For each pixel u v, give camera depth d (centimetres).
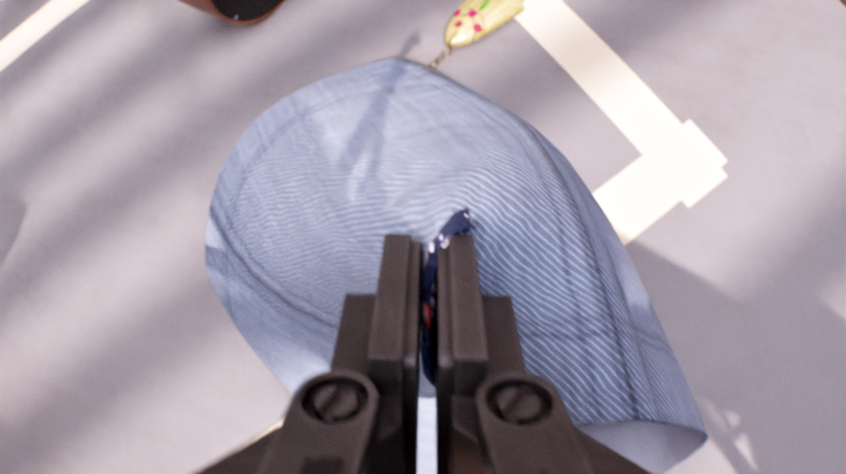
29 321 30.4
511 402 8.0
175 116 33.5
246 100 33.3
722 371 26.8
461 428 8.2
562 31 32.9
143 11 36.3
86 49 35.9
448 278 10.4
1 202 33.0
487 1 32.6
